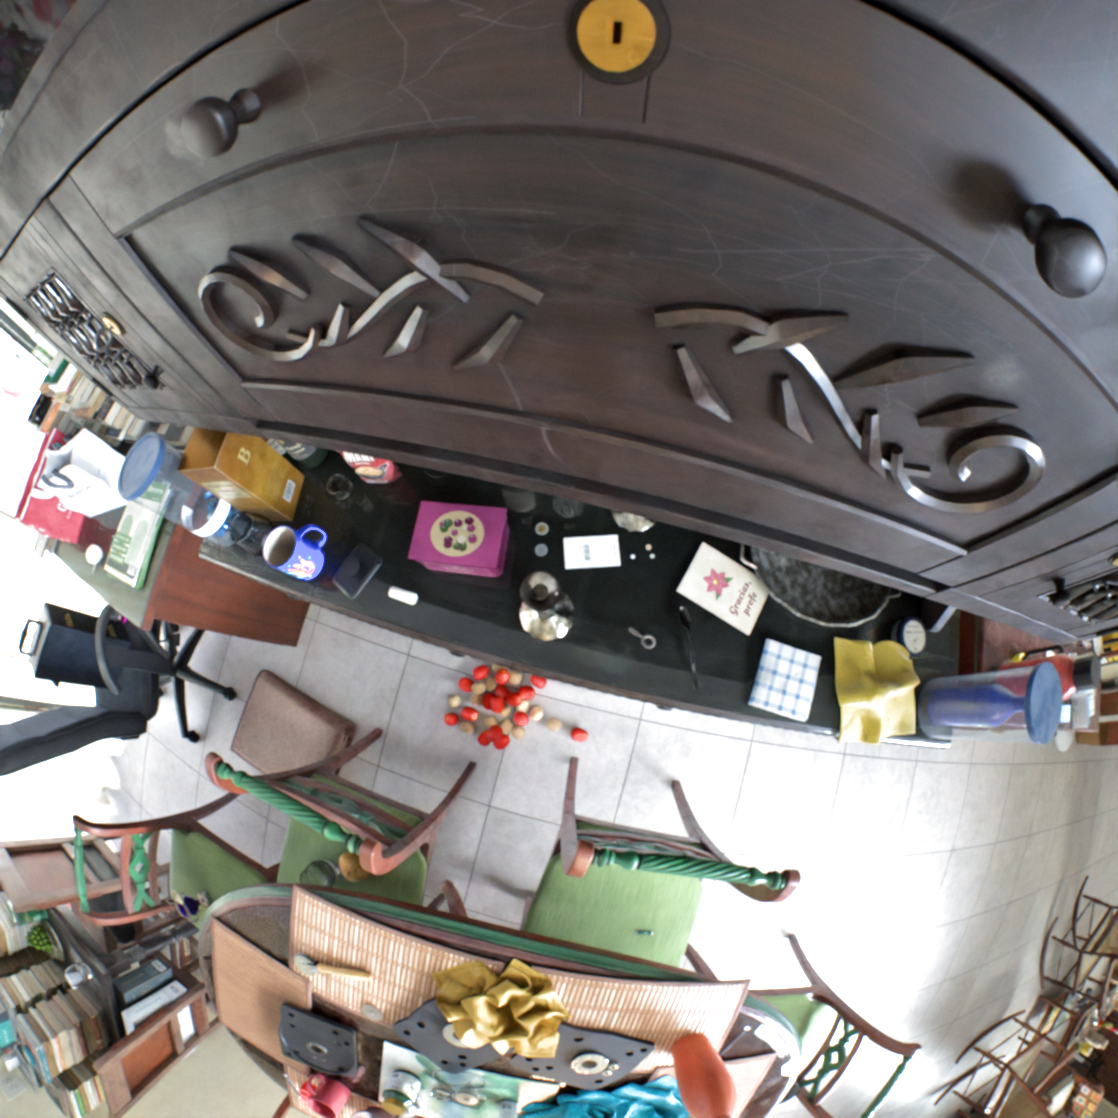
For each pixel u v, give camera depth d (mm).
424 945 540
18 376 522
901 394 165
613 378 231
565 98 84
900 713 648
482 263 167
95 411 646
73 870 515
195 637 1323
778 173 91
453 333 221
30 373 572
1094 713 578
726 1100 269
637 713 1391
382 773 1312
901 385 160
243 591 1101
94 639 795
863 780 1291
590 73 73
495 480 398
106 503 759
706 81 68
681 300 165
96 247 116
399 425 334
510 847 1246
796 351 163
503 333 206
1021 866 1034
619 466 317
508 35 61
